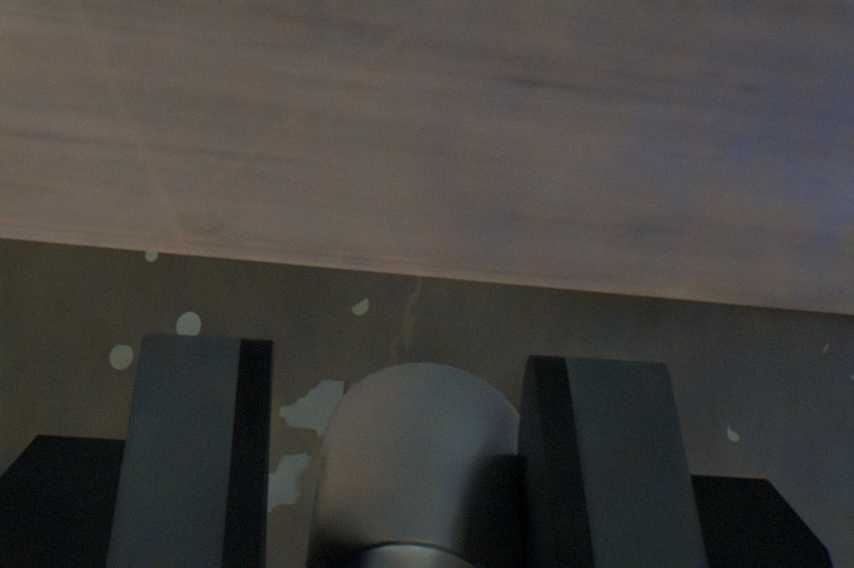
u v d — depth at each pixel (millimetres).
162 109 177
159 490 100
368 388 119
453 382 118
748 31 196
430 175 187
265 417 105
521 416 114
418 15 184
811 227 203
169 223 179
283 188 182
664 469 102
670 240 197
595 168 193
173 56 176
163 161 178
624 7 191
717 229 199
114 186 177
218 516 98
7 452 197
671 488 100
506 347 215
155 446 103
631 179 194
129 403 201
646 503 99
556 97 190
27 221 175
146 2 175
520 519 112
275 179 182
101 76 174
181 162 178
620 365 109
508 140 189
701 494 107
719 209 199
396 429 114
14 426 197
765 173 200
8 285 194
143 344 110
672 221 197
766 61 197
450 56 186
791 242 202
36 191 174
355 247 186
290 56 180
